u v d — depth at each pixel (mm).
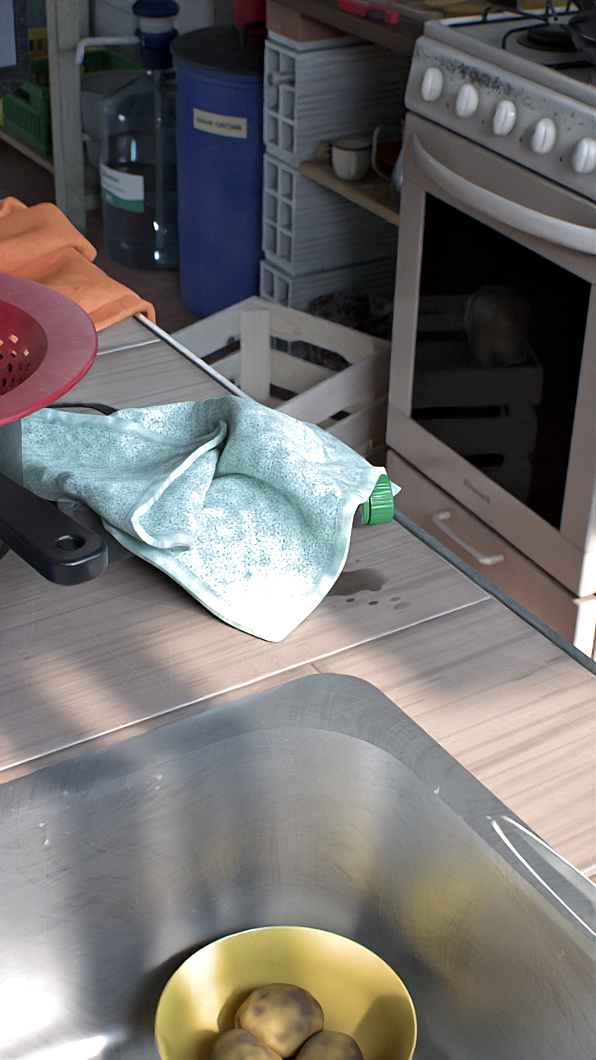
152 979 837
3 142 4485
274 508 923
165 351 1196
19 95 4185
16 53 1513
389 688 842
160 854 806
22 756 786
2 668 848
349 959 828
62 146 3727
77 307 930
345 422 2669
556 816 758
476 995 771
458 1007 787
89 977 812
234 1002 833
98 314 1236
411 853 796
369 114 3018
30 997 795
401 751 793
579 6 2043
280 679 846
